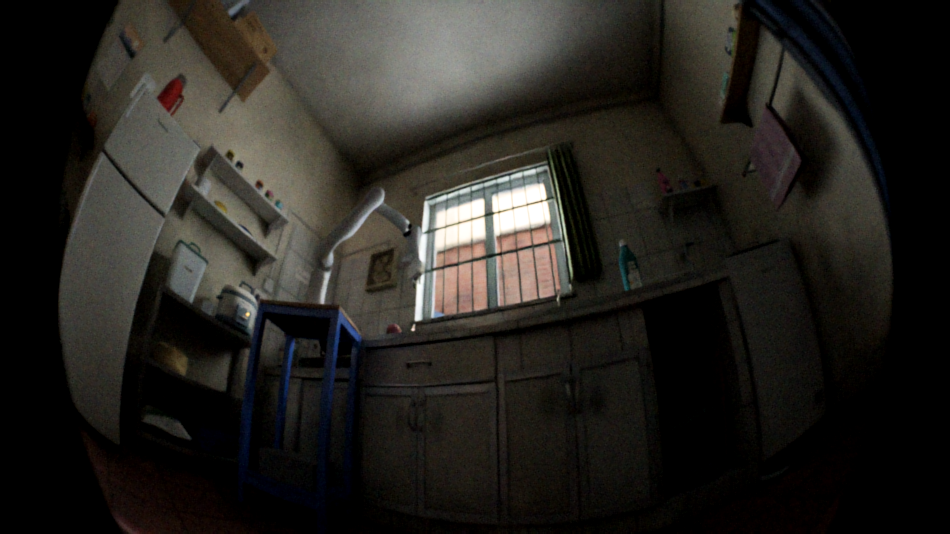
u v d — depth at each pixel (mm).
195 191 1040
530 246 1935
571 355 1003
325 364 938
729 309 800
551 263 1815
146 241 559
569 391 931
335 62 1949
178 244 873
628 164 1886
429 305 2021
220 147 1341
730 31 727
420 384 1145
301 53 1804
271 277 1757
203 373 1077
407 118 2510
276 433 1012
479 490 890
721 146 1267
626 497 701
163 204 647
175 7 650
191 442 801
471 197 2298
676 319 1163
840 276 388
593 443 829
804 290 634
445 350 1171
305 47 1771
